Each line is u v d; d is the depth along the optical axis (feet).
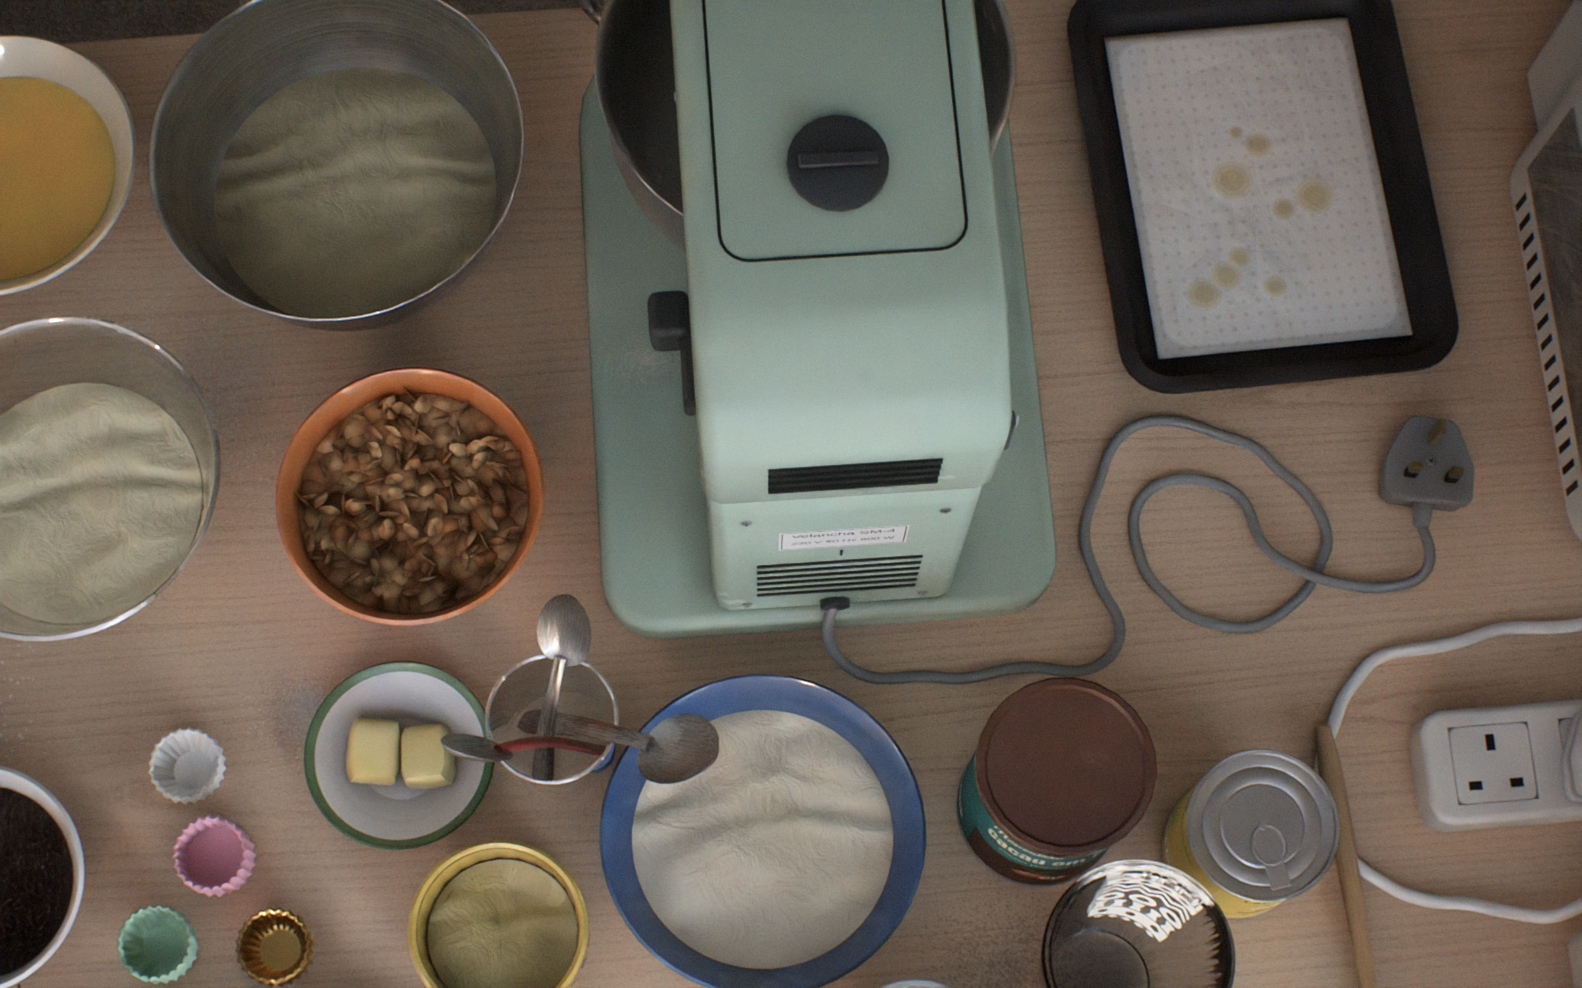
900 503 3.439
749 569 3.728
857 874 3.915
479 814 4.016
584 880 3.986
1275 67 4.422
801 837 3.929
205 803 4.016
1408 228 4.320
